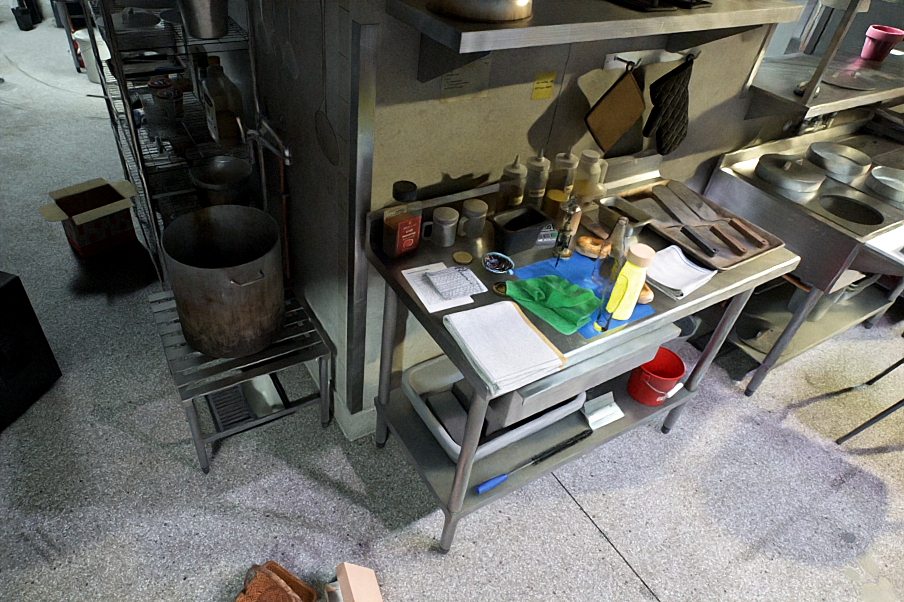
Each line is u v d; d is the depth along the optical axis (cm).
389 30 131.5
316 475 206.2
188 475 202.2
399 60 137.2
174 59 281.2
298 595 172.0
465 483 160.0
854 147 259.8
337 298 191.1
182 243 192.0
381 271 158.3
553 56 160.2
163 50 333.4
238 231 201.5
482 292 149.6
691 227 183.0
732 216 187.5
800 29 601.8
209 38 185.1
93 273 285.3
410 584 178.3
